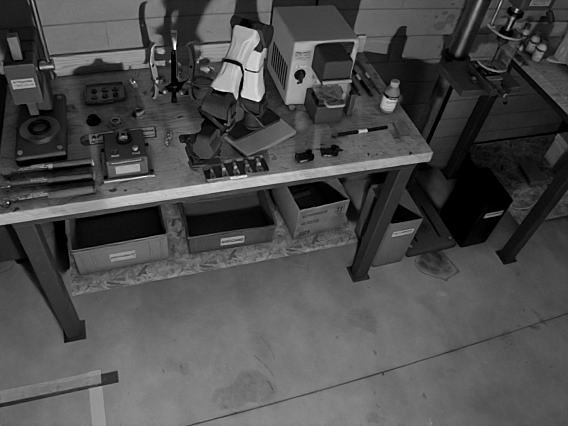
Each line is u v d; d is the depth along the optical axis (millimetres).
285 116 1726
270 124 1655
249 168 1525
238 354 2019
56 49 1662
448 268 2454
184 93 1643
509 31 1756
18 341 1918
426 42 2171
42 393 1798
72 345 1942
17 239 1929
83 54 1693
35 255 1522
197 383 1914
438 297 2331
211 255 2085
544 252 2609
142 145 1436
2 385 1795
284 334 2106
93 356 1925
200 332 2061
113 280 1942
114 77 1755
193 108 1692
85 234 2060
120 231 2095
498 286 2419
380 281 2351
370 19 1987
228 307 2157
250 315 2145
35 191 1366
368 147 1675
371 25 2011
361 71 1982
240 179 1502
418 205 2661
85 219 2107
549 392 2069
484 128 2793
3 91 1995
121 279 1950
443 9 2058
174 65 1592
